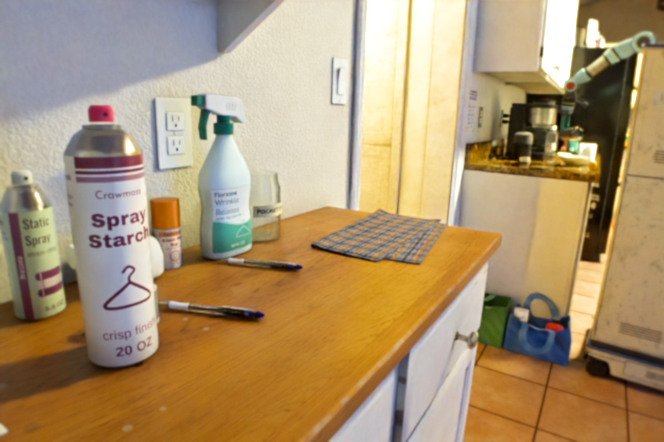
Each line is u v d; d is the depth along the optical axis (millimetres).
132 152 366
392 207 2321
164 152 689
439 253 770
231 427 327
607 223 3417
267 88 879
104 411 337
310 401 362
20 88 501
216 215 682
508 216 2158
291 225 931
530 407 1718
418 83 2124
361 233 866
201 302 544
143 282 395
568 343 1985
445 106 2017
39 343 431
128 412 338
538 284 2140
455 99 1985
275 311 527
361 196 2459
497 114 2748
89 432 313
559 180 1998
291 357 428
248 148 860
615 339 1829
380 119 2305
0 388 356
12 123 500
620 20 5130
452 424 908
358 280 634
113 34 589
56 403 342
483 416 1664
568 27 2847
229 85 790
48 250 472
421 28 2062
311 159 1053
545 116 2474
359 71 1151
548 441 1527
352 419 428
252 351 436
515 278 2197
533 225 2101
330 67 1059
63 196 568
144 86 644
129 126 634
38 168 535
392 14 2147
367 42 2258
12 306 509
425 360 610
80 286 380
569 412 1686
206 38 728
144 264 395
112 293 376
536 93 3478
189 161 735
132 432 316
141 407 345
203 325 485
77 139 350
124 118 625
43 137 534
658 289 1698
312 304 549
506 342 2145
